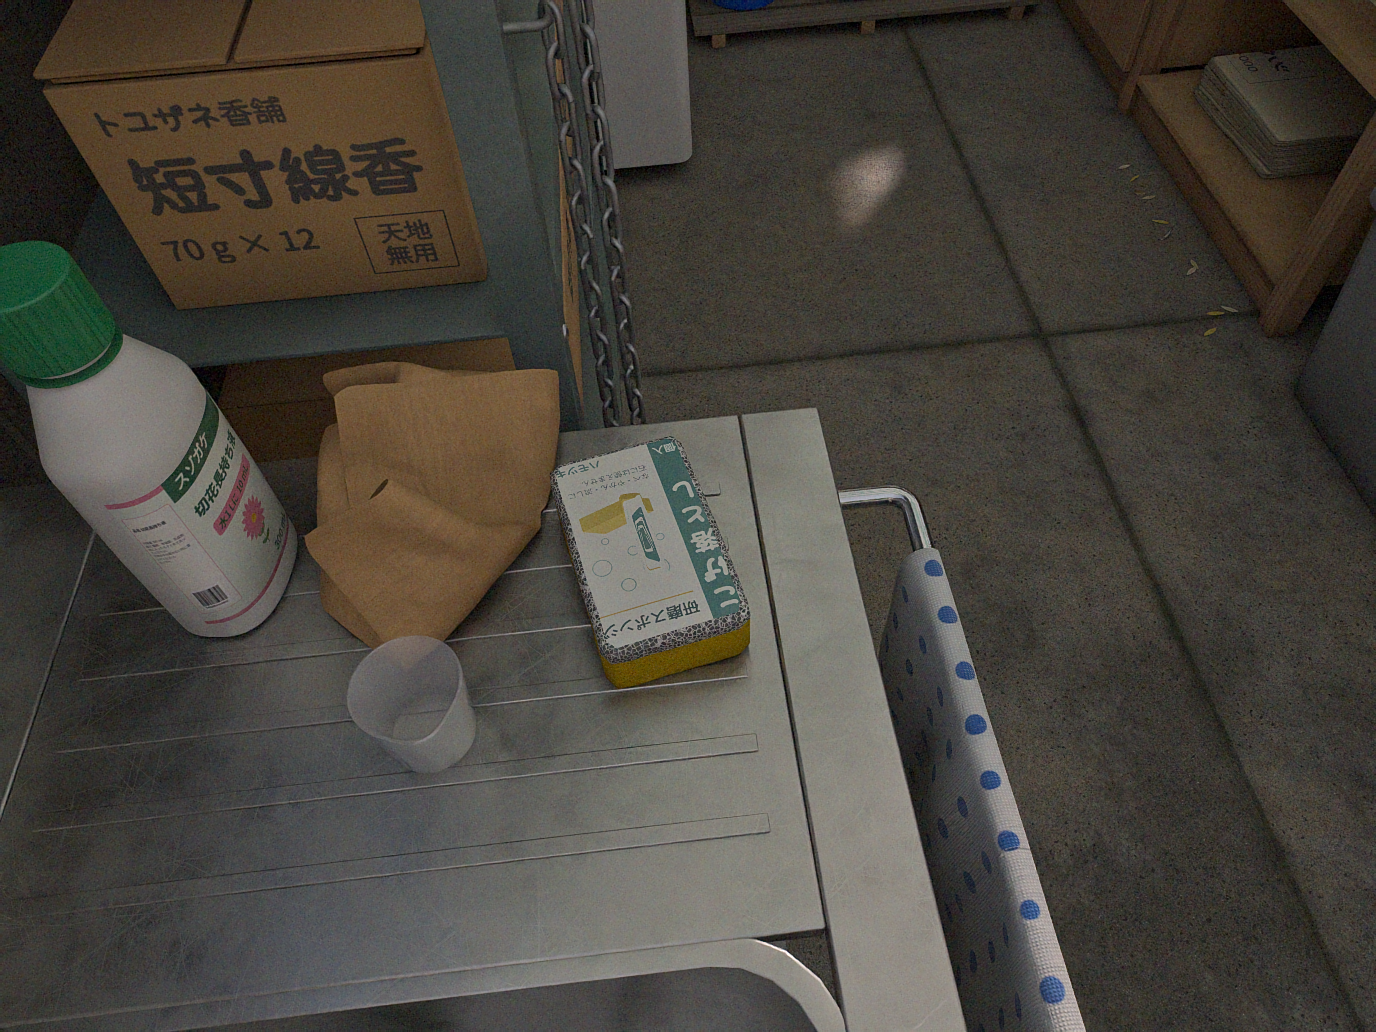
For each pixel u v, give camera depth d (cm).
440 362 80.0
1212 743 124.2
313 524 49.5
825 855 38.8
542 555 48.0
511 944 37.3
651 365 168.2
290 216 55.3
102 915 38.6
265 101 49.9
